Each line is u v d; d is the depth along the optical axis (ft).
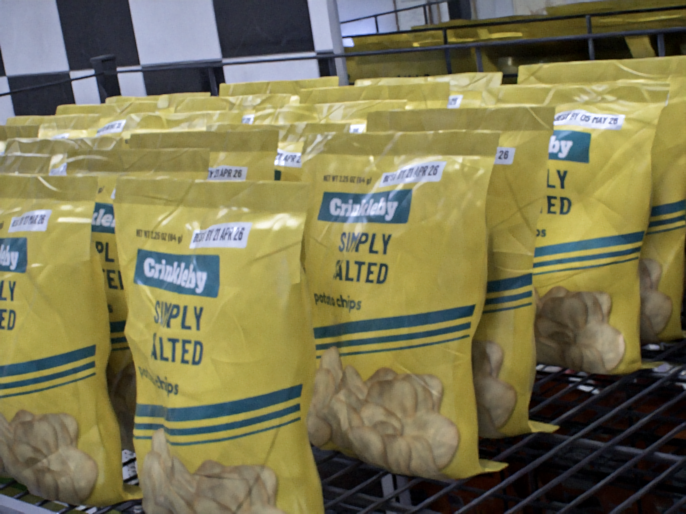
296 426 2.164
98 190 2.887
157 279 2.323
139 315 2.352
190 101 4.005
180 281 2.249
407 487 2.497
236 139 2.947
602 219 2.899
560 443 2.646
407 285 2.493
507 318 2.619
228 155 2.961
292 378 2.135
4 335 2.629
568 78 3.243
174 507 2.317
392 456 2.543
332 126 3.040
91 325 2.555
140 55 4.905
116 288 2.833
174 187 2.339
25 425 2.638
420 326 2.482
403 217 2.517
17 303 2.615
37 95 5.444
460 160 2.464
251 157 2.904
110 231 2.825
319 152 2.771
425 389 2.506
